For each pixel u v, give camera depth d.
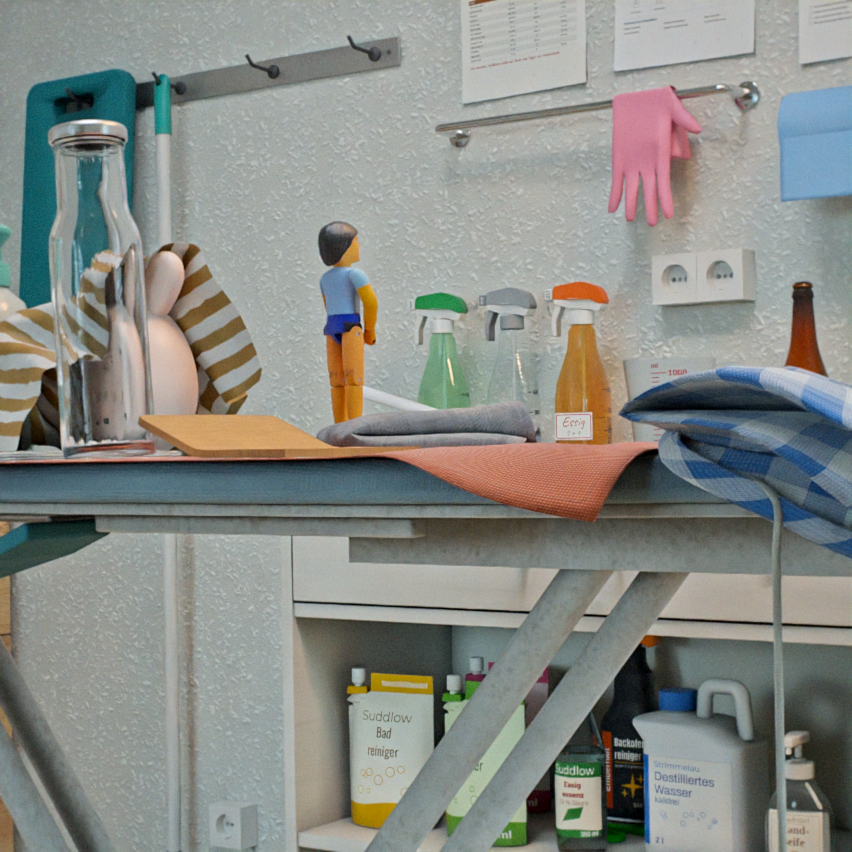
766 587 1.947
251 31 2.866
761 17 2.357
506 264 2.587
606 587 2.061
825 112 2.176
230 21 2.892
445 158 2.649
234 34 2.887
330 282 1.151
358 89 2.742
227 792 2.896
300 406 2.808
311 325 2.795
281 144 2.830
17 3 3.182
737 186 2.377
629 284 2.471
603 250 2.494
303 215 2.805
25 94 3.170
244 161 2.875
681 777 2.097
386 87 2.711
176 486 0.832
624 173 2.380
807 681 2.311
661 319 2.442
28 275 3.054
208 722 2.920
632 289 2.468
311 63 2.786
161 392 1.202
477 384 2.616
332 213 2.771
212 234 2.915
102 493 0.861
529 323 2.564
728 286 2.340
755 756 2.093
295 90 2.814
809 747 2.310
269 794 2.845
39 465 0.891
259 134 2.857
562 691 0.963
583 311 2.407
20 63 3.178
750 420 0.676
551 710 0.966
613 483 0.695
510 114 2.499
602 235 2.495
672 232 2.432
